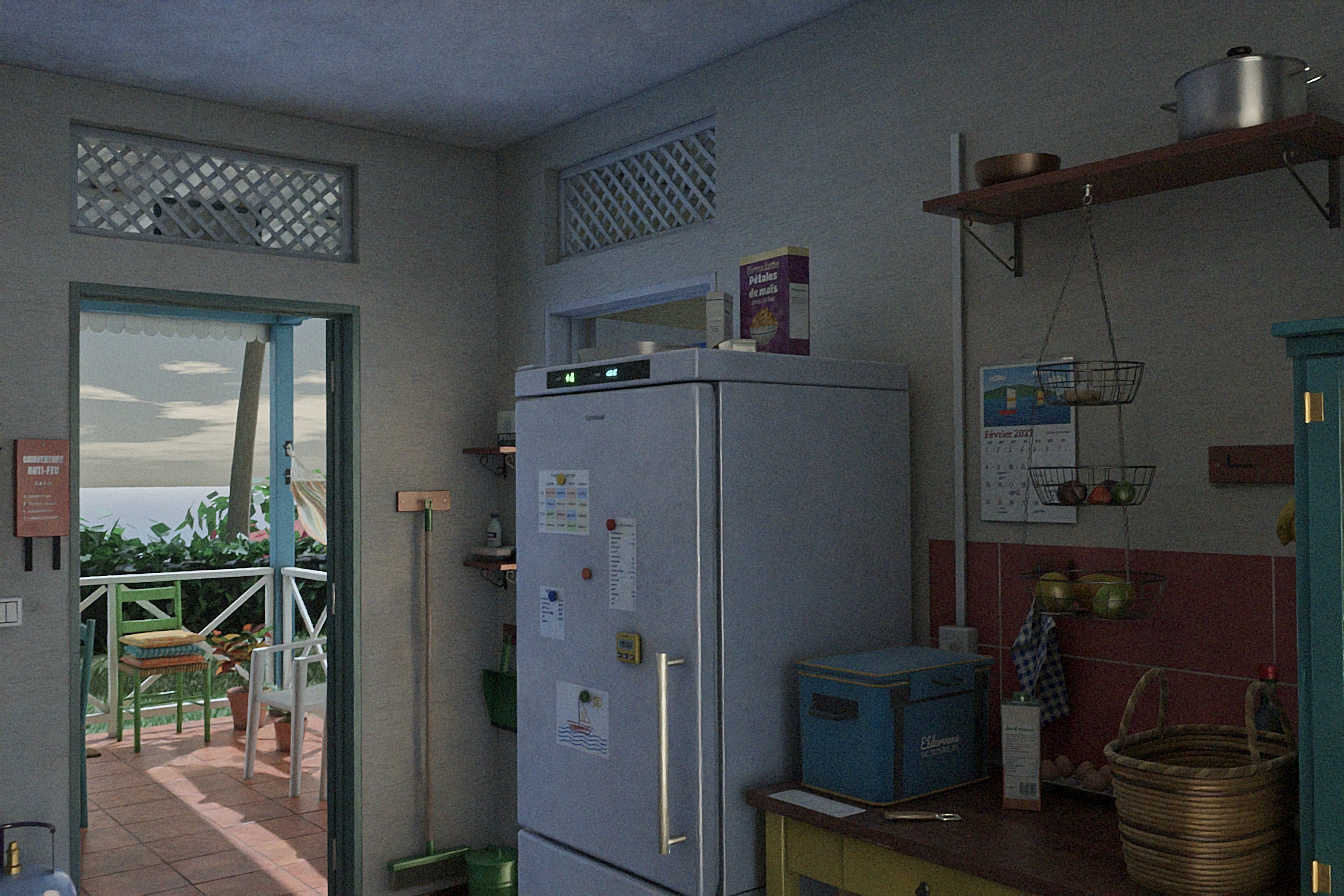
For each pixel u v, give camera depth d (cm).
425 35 322.8
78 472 353.2
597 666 269.6
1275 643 221.4
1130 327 244.8
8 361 342.5
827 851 233.4
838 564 268.3
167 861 479.4
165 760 649.7
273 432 772.8
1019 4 265.8
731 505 248.9
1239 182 227.5
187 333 747.4
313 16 308.8
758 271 288.9
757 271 289.3
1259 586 223.6
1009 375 266.5
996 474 269.0
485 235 439.5
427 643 416.6
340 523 412.0
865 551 273.8
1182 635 235.2
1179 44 236.9
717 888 247.4
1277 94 204.5
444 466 427.6
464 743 430.6
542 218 417.4
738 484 250.2
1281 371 221.3
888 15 295.3
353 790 404.6
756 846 251.6
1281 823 187.2
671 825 248.7
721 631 246.9
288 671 767.3
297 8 303.5
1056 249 258.3
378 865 409.5
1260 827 182.4
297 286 395.3
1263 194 224.0
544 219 416.4
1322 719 172.5
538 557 288.8
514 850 422.0
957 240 276.4
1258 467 222.9
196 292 375.0
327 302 401.6
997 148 270.2
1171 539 237.8
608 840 266.1
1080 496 227.6
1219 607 229.5
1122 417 246.1
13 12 304.7
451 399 429.7
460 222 433.2
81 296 362.4
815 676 244.2
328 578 419.5
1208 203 232.2
